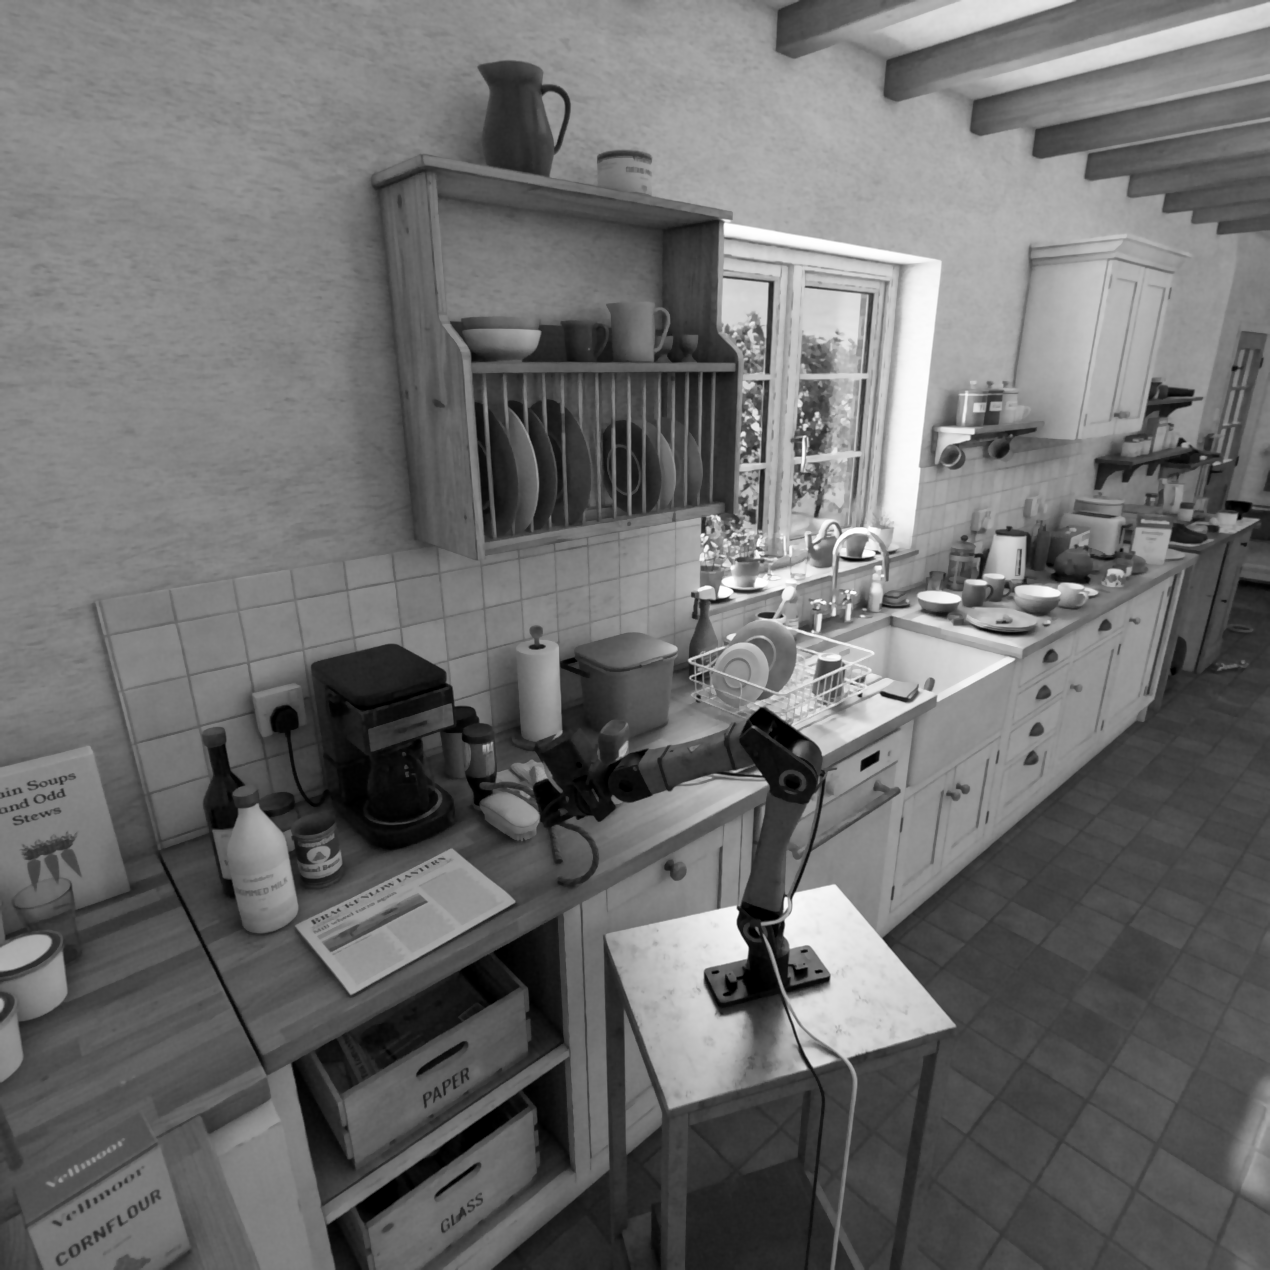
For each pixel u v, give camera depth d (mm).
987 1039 2132
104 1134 735
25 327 1138
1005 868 2861
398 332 1482
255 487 1404
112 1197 709
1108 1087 1987
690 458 1803
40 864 1231
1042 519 3858
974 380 3069
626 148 1744
